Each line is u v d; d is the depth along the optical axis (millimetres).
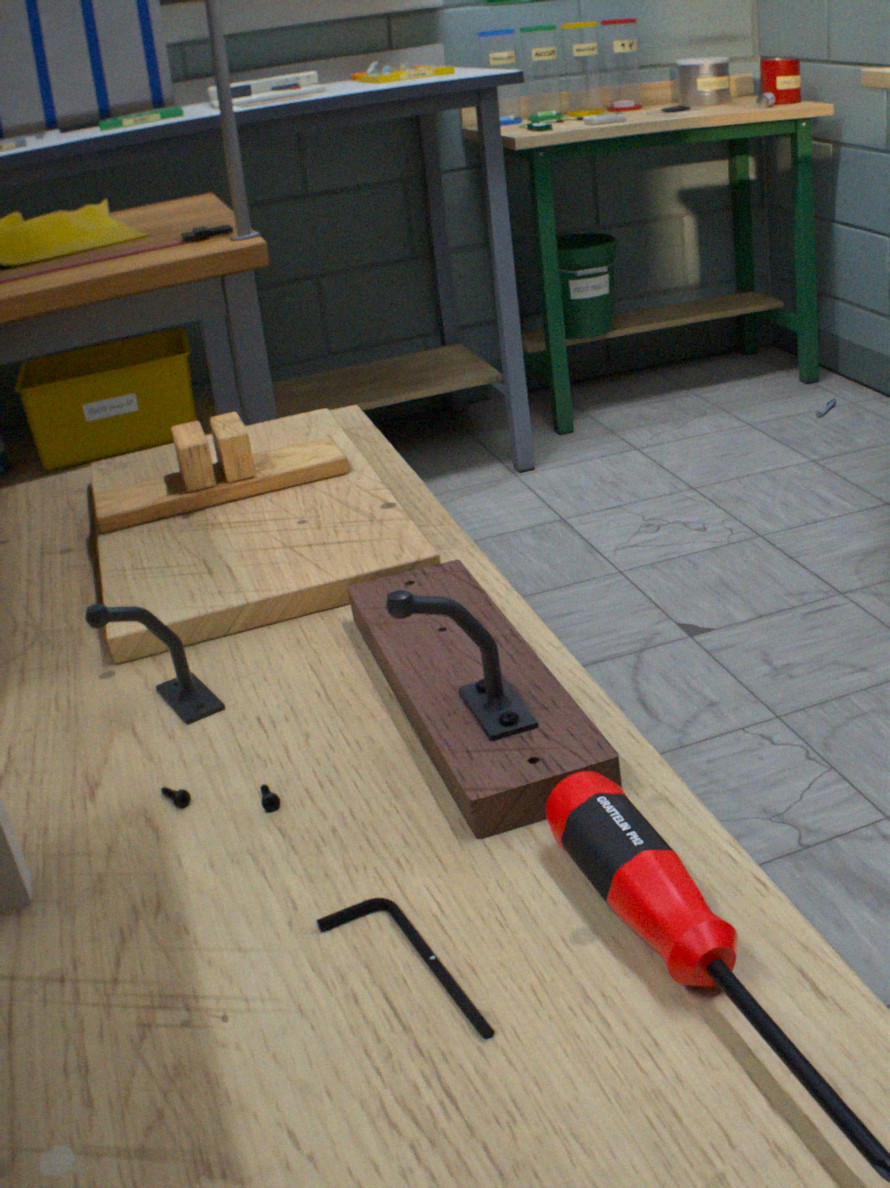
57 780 524
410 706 541
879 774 1801
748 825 1716
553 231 2946
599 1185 331
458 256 3273
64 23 1003
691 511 2684
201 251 1121
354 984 408
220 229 1184
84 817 499
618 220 3424
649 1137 346
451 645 577
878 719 1929
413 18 2970
